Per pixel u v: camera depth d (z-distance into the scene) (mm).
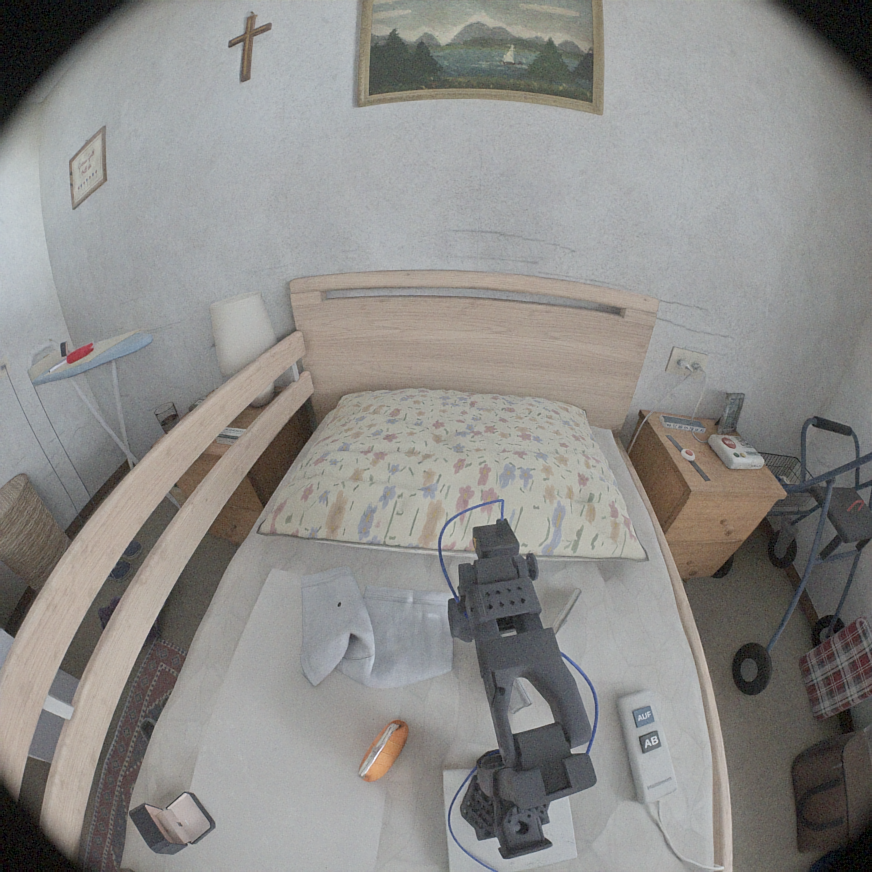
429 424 614
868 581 482
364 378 918
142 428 1221
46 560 608
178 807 149
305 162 570
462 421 626
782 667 637
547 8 249
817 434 862
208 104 392
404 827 214
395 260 749
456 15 290
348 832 198
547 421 657
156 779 170
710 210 534
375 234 706
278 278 782
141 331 877
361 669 359
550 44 330
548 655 189
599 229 643
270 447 848
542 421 652
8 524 425
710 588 977
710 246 597
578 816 216
